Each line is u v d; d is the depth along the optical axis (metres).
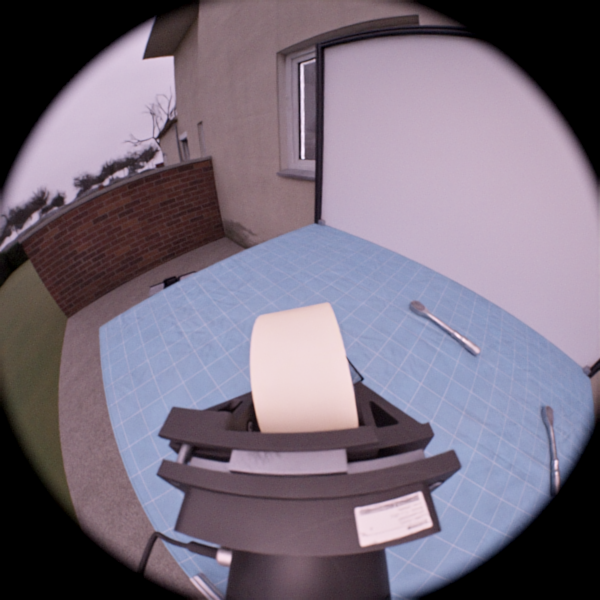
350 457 0.061
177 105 3.525
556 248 0.330
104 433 0.874
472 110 0.334
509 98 0.215
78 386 1.087
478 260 0.590
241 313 0.581
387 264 0.779
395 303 0.608
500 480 0.195
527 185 0.334
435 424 0.328
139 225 2.069
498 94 0.234
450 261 0.683
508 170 0.361
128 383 0.388
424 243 0.735
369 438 0.058
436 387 0.392
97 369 1.258
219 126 1.798
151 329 0.527
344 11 0.394
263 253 0.843
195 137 3.587
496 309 0.574
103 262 1.894
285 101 1.173
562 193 0.243
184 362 0.452
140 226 2.085
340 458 0.055
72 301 1.701
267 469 0.053
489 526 0.129
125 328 0.525
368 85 0.508
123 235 1.964
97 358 1.343
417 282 0.691
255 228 2.283
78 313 1.786
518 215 0.404
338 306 0.601
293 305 0.605
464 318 0.549
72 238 1.442
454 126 0.413
